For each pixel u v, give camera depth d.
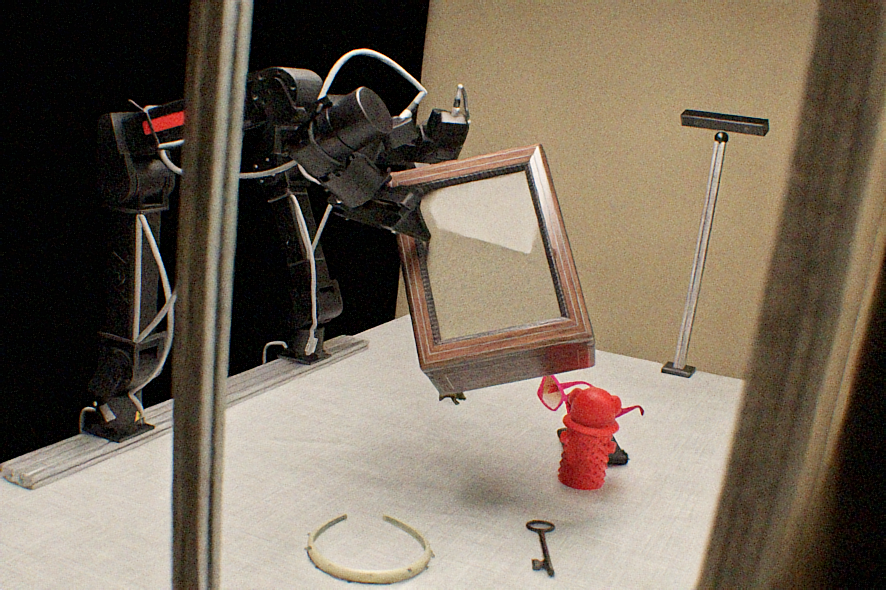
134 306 1.125
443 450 1.337
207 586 0.493
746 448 0.313
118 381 1.164
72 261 1.551
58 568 0.909
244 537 1.024
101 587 0.886
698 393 1.727
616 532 1.129
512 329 1.047
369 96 0.991
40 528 0.983
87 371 1.641
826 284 0.292
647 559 1.066
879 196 2.173
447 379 1.102
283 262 2.164
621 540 1.109
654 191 2.397
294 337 1.606
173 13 1.634
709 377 1.840
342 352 1.703
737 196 2.314
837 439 1.786
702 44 2.269
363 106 0.967
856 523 0.935
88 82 1.489
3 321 1.437
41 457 1.118
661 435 1.485
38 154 1.428
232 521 1.057
